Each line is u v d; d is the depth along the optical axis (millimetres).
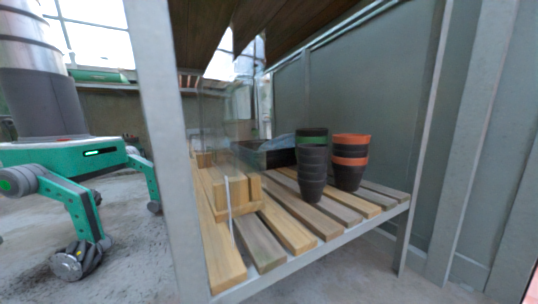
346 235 300
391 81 521
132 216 813
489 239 387
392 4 484
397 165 537
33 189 461
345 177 409
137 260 547
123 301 421
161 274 493
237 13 502
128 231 699
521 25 317
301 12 507
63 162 511
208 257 233
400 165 529
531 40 310
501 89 346
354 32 605
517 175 343
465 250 424
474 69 333
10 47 486
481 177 385
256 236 272
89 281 479
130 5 112
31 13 510
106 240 545
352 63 627
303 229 285
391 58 513
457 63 395
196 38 641
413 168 410
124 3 111
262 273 218
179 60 858
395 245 473
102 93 1618
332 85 721
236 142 902
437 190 457
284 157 624
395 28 494
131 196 1042
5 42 481
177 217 152
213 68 1003
